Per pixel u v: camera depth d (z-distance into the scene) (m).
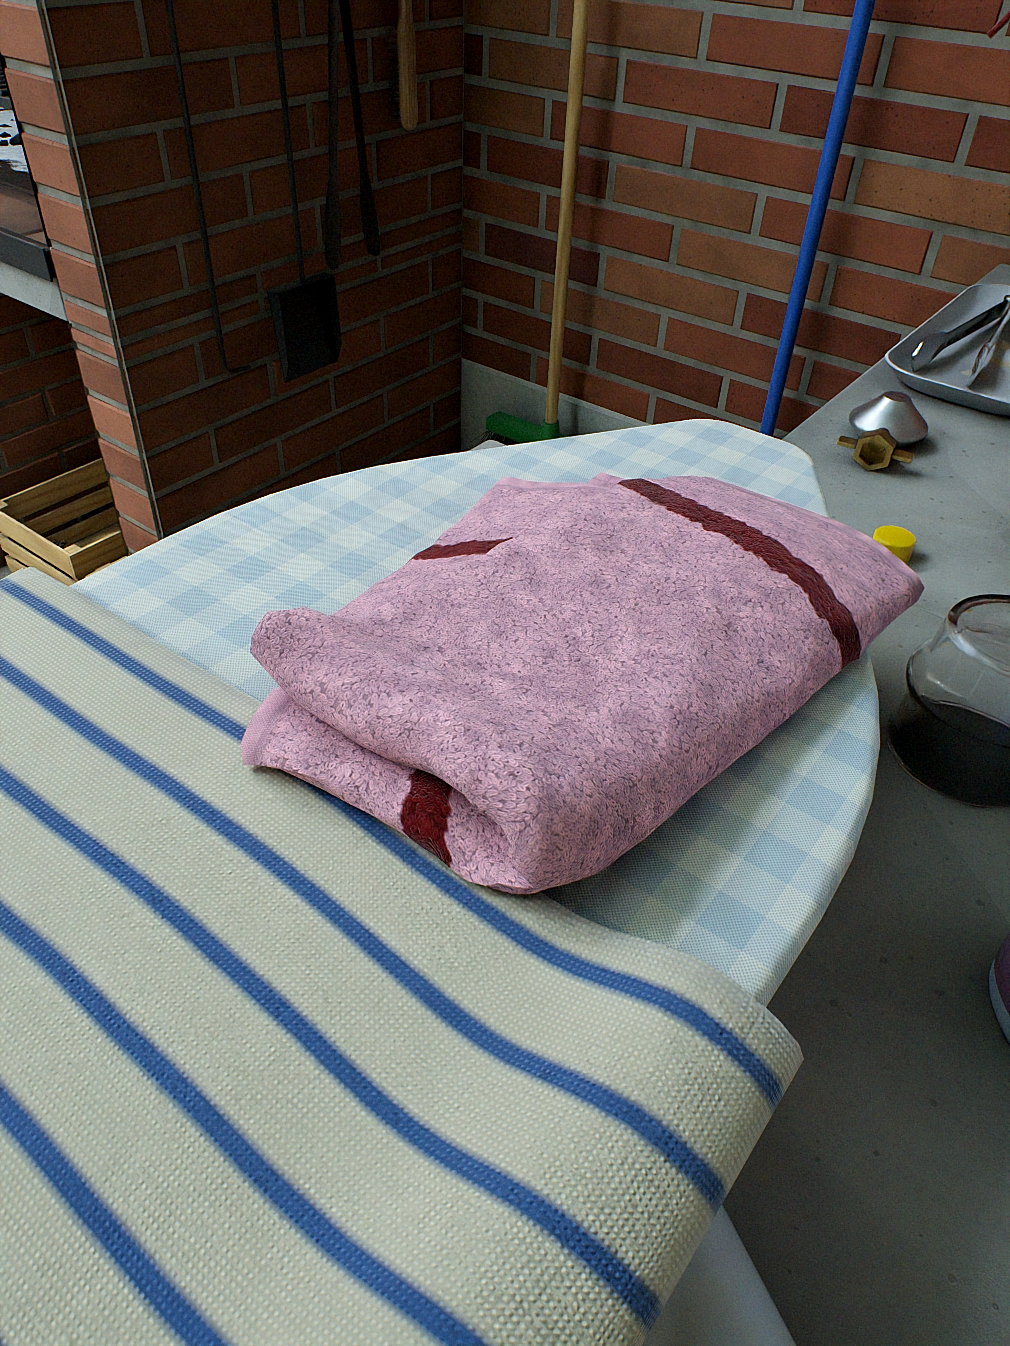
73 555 1.841
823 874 0.297
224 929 0.267
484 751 0.265
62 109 1.107
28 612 0.369
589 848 0.266
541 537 0.375
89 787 0.304
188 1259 0.206
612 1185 0.209
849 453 0.818
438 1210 0.209
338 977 0.256
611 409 1.728
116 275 1.239
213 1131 0.226
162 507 1.450
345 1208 0.213
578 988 0.251
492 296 1.767
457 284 1.779
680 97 1.386
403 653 0.310
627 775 0.282
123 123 1.164
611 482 0.466
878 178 1.282
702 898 0.289
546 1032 0.242
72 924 0.267
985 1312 0.301
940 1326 0.298
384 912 0.271
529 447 0.500
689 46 1.345
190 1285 0.202
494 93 1.561
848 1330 0.296
